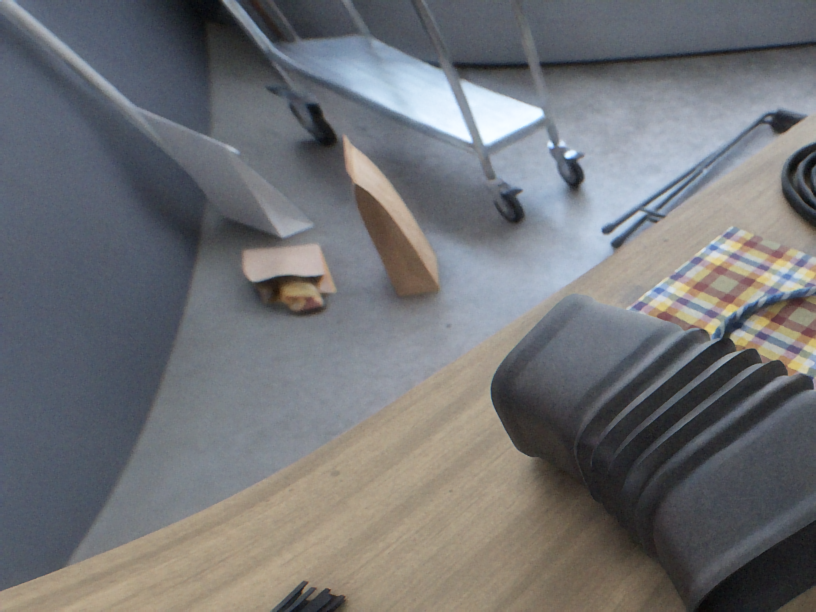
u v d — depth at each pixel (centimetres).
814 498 40.2
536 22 274.7
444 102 205.0
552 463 51.3
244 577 46.8
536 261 192.8
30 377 133.5
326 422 148.1
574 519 50.6
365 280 183.0
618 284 71.3
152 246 171.7
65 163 166.2
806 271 73.8
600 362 47.8
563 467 50.0
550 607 45.7
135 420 144.2
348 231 197.8
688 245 76.9
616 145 243.9
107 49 203.7
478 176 224.0
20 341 135.6
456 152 234.0
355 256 190.0
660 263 74.3
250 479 137.2
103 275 155.8
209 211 196.8
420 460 54.0
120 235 165.7
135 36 218.9
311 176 215.2
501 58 279.2
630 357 48.3
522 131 199.0
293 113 225.0
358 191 159.4
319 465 53.3
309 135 230.9
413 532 49.4
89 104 183.9
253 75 249.6
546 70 285.4
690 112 265.5
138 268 164.3
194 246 184.6
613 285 71.1
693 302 69.2
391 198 168.7
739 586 46.6
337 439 55.2
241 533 49.1
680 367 47.4
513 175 225.7
